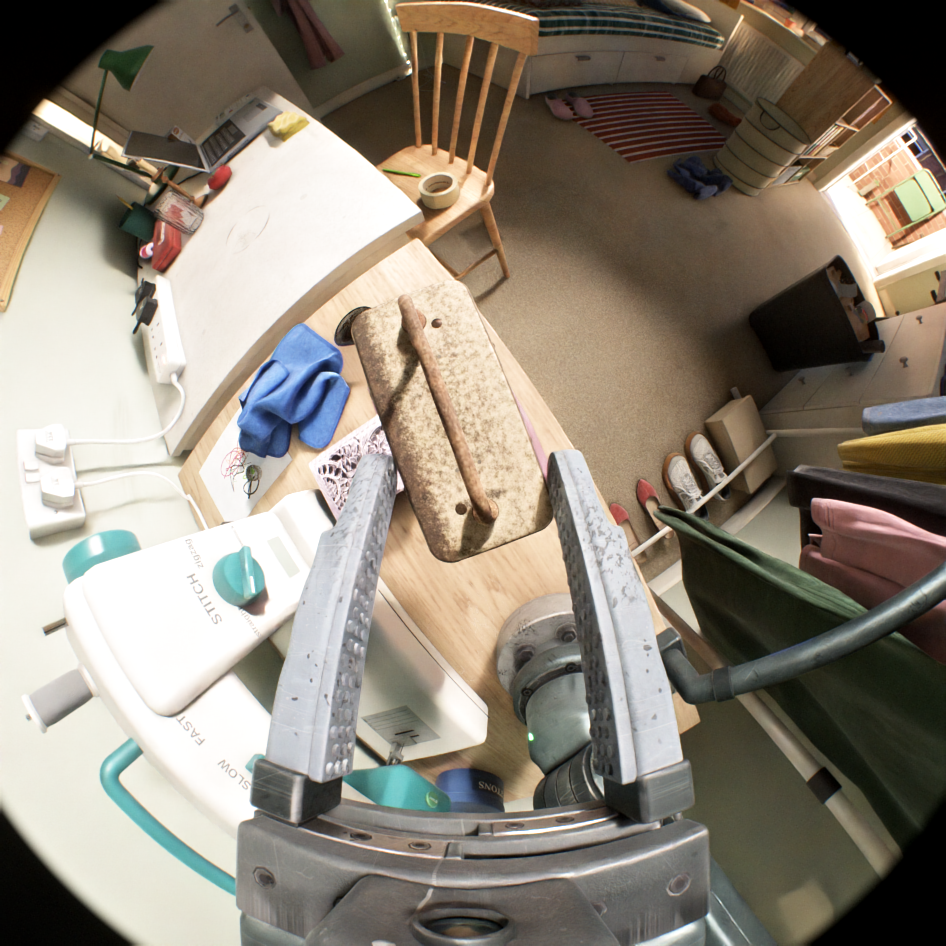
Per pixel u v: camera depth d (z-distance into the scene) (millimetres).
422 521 106
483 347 102
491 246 949
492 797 316
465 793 317
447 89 800
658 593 953
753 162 510
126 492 261
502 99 795
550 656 235
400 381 103
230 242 305
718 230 811
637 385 965
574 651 231
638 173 815
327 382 308
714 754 334
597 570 67
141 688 71
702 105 594
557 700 193
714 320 889
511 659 284
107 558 98
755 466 827
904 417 142
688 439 941
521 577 321
